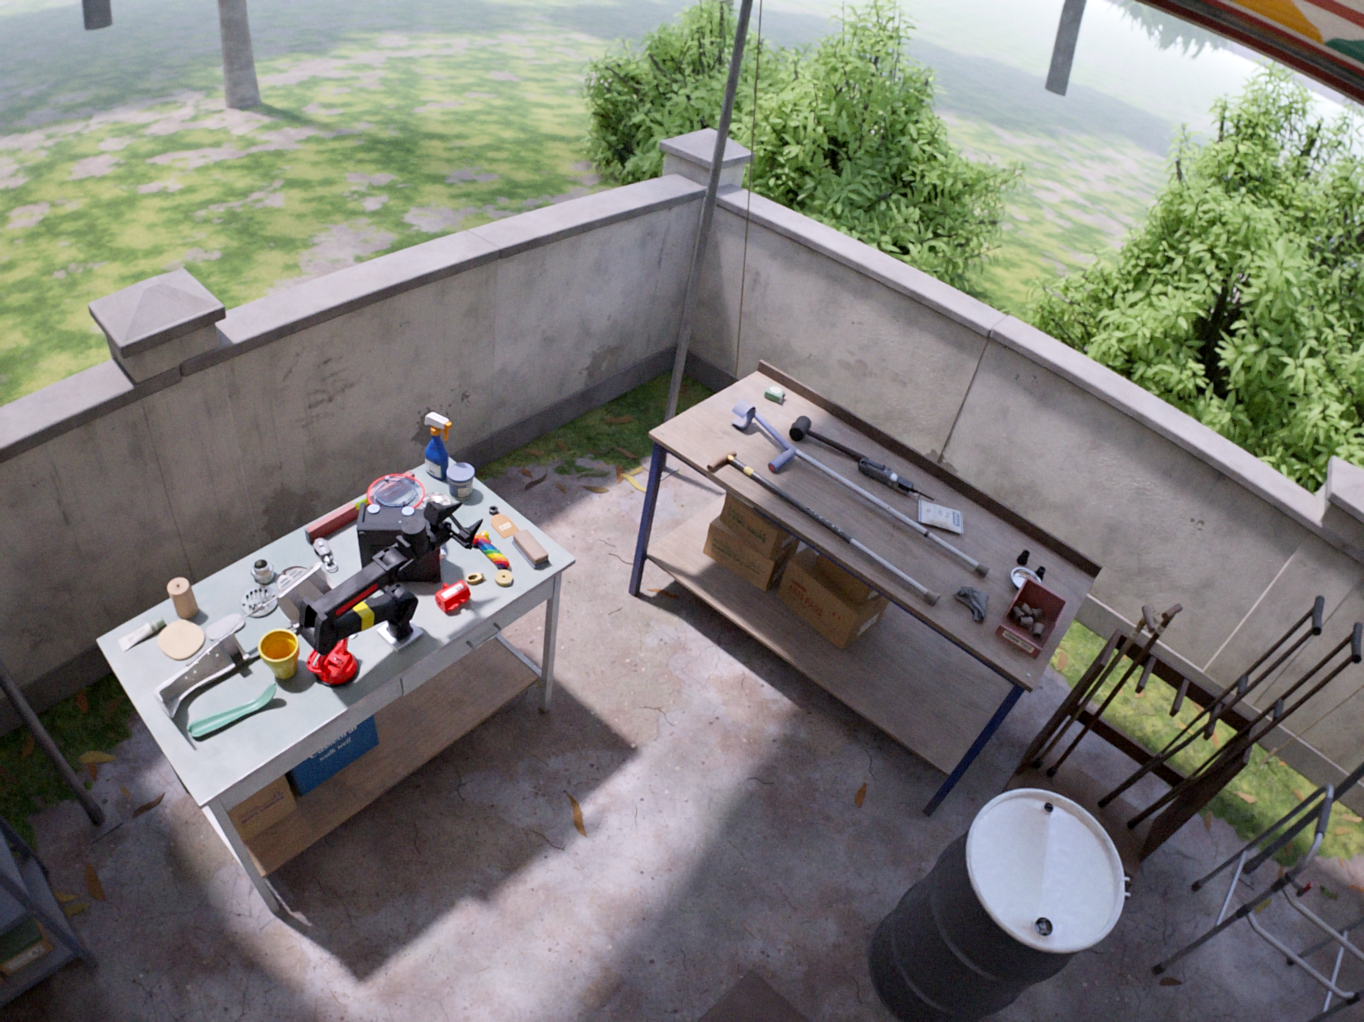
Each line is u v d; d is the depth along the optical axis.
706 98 6.134
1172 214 4.585
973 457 3.709
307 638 1.851
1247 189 4.435
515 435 3.933
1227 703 2.430
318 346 2.774
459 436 3.629
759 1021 1.907
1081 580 2.645
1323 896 2.601
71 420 2.127
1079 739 2.809
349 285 2.826
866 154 5.623
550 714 2.927
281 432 2.838
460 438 3.642
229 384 2.556
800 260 3.878
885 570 2.547
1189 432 2.997
